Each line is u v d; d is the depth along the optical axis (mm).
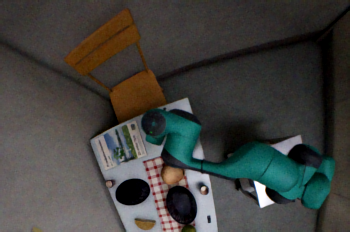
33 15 257
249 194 1059
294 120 878
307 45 553
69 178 653
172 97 1084
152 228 996
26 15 247
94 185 835
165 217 930
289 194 366
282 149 667
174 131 355
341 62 451
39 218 486
